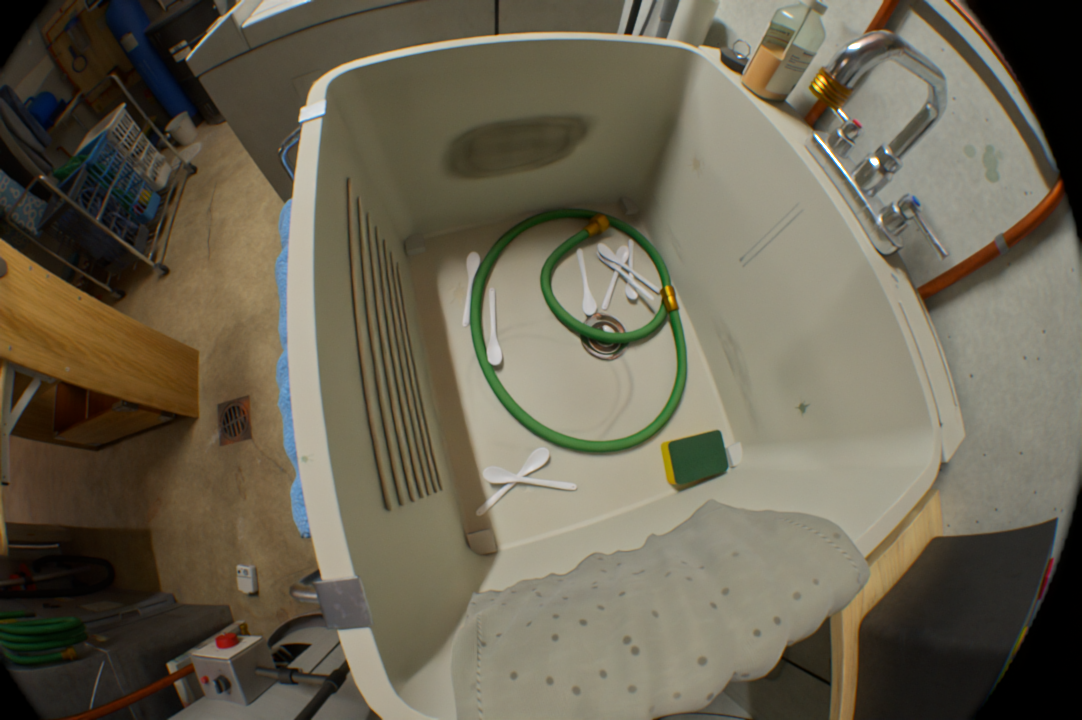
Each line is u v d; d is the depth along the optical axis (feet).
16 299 0.999
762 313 1.249
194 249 3.989
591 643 0.489
